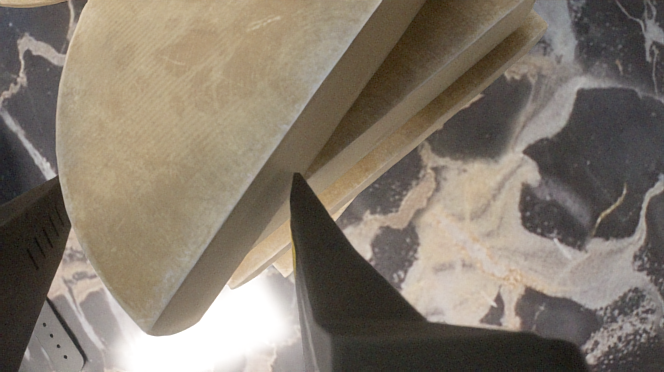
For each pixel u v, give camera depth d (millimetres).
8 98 253
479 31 137
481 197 253
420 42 138
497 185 253
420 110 164
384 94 137
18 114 254
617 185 251
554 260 255
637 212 252
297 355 261
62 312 262
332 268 86
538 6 245
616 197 252
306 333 92
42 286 113
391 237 256
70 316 262
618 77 247
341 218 255
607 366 259
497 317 258
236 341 261
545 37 246
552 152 251
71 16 249
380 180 253
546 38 246
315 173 137
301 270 90
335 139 137
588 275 255
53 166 256
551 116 249
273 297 259
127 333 262
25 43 251
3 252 98
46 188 115
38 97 253
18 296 104
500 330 55
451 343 51
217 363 262
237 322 260
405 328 62
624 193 252
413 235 255
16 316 103
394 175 253
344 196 165
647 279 255
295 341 261
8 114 254
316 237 96
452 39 137
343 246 93
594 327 258
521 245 255
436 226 255
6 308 100
